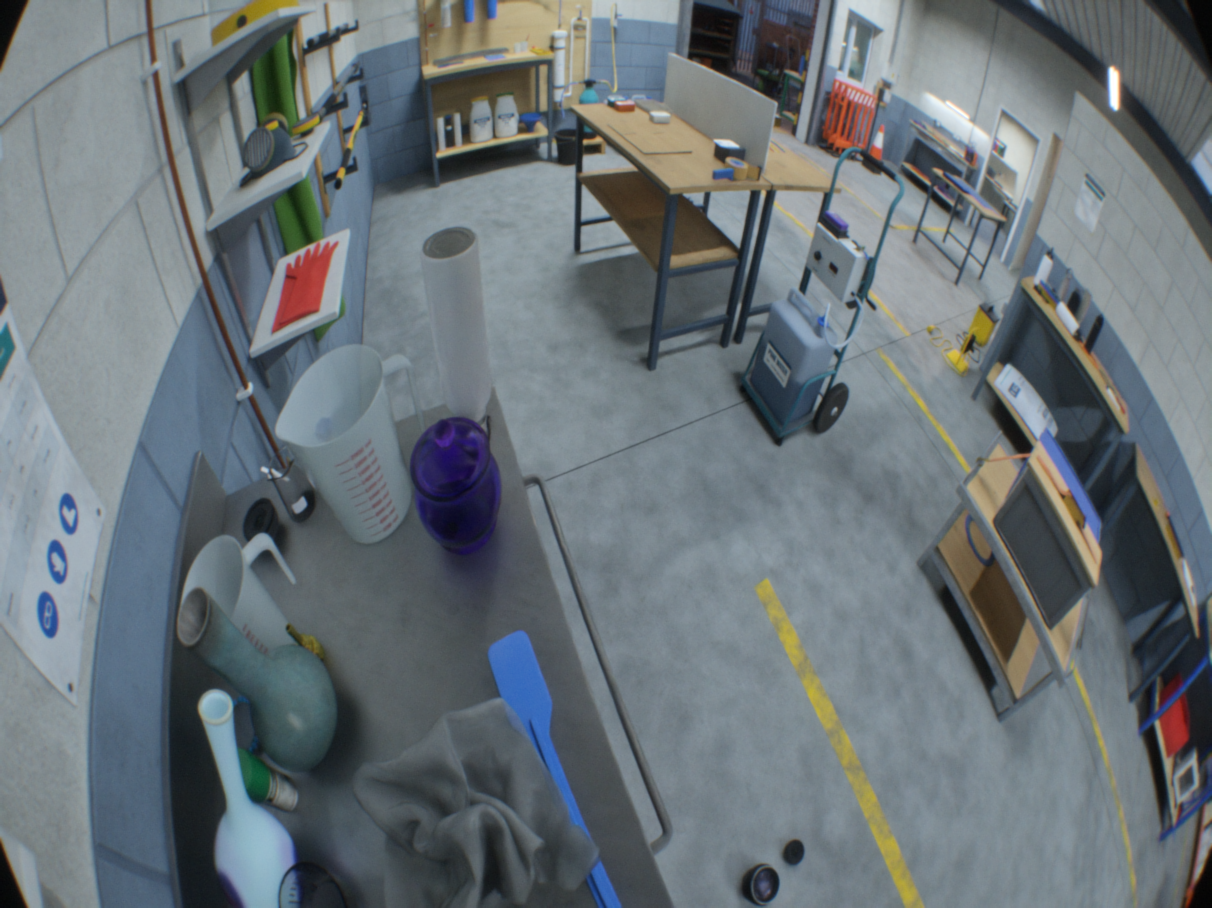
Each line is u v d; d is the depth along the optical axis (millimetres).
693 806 1143
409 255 2772
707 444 1955
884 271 3308
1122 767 742
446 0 2772
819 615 1512
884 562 1648
